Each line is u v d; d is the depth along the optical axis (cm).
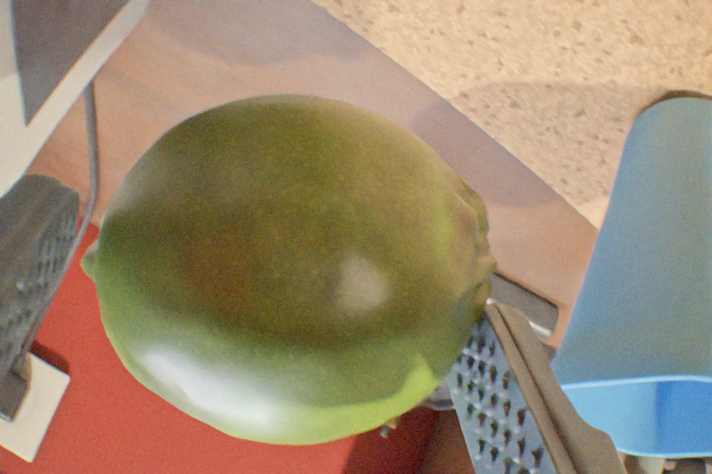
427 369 9.0
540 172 22.8
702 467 42.1
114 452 45.0
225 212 7.8
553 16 16.4
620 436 16.6
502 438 8.6
